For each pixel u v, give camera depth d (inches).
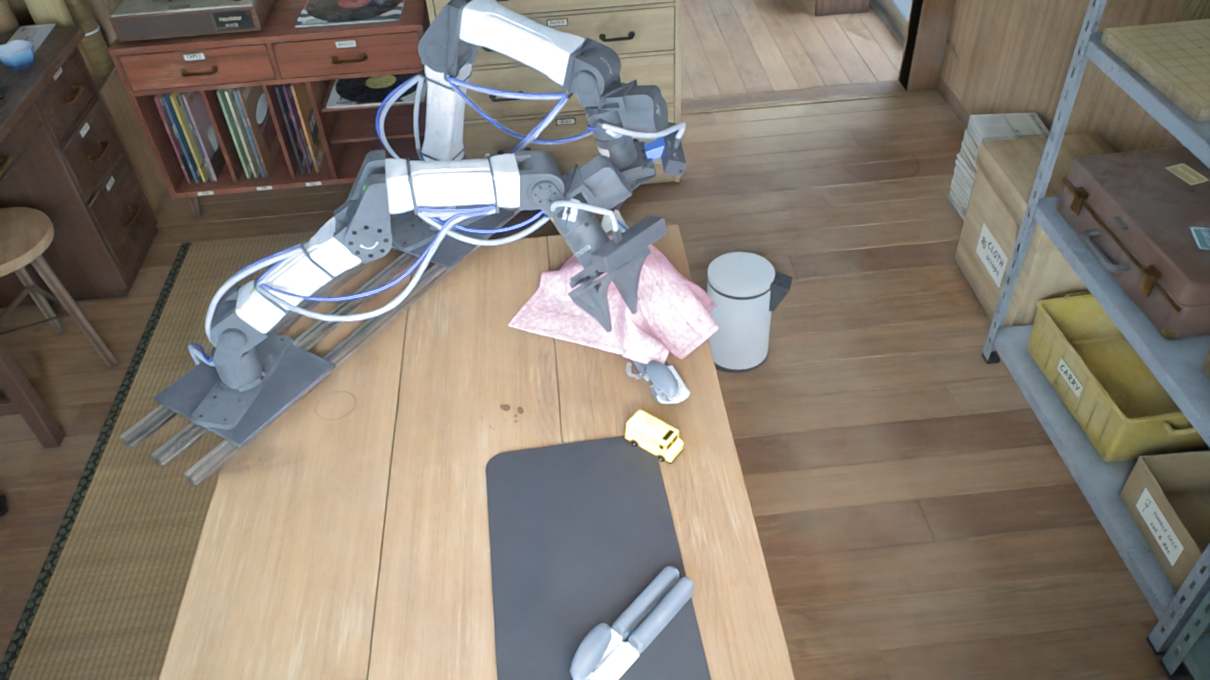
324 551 48.32
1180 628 69.39
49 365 102.97
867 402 93.30
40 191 101.25
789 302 105.46
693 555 47.13
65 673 74.67
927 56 137.43
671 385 53.36
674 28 111.32
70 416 96.82
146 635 76.93
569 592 45.66
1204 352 68.66
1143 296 71.75
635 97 54.03
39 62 97.29
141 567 82.03
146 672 74.42
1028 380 89.14
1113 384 87.98
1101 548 79.33
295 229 120.82
